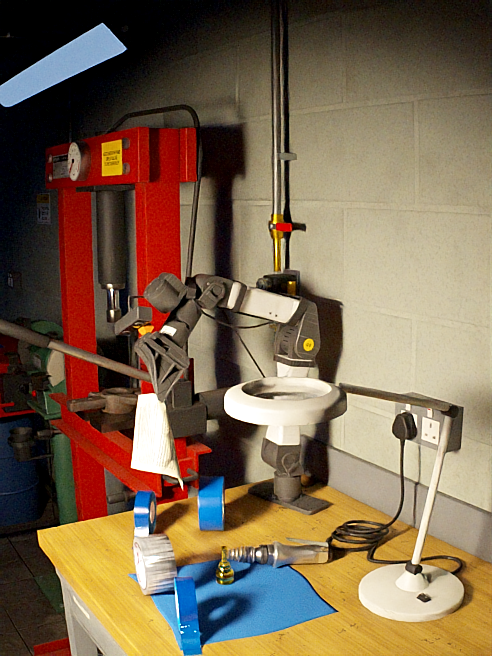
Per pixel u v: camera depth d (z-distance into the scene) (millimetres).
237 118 1998
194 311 1503
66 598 1539
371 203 1592
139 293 1804
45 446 3967
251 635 1160
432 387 1495
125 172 1708
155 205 1739
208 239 2199
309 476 1867
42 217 3558
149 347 1449
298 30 1723
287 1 1743
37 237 3668
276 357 1674
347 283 1688
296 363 1634
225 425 2234
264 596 1287
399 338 1565
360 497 1701
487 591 1268
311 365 1654
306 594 1292
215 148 2109
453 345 1435
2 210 4252
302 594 1292
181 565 1406
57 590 2922
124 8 2555
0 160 4226
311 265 1794
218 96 2065
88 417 2103
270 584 1331
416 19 1396
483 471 1396
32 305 3863
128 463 1961
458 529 1442
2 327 1527
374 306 1622
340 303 1721
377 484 1646
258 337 2027
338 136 1652
